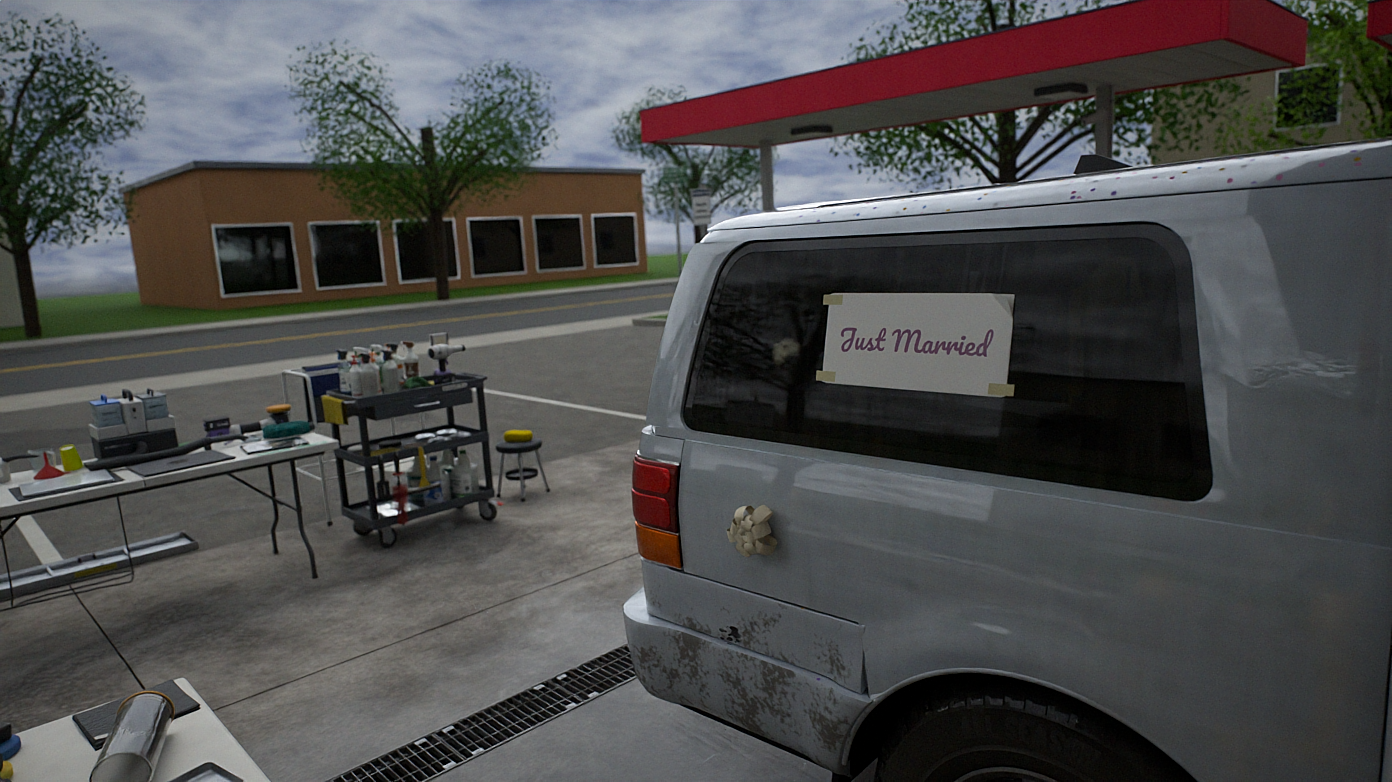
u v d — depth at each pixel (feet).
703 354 7.159
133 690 11.809
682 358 7.266
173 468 13.828
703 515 7.116
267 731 10.605
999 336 5.500
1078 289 5.207
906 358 5.921
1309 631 4.385
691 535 7.252
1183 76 21.823
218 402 35.952
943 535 5.698
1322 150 4.680
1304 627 4.398
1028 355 5.378
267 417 31.878
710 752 9.667
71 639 13.558
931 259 5.868
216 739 5.953
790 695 6.740
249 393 37.947
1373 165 4.379
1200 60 19.624
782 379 6.623
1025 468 5.398
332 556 16.669
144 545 17.654
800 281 6.562
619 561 15.585
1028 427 5.376
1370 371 4.233
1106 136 22.795
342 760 9.917
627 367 39.479
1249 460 4.567
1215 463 4.673
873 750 7.096
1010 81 21.100
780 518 6.583
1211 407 4.681
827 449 6.372
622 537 16.836
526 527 17.754
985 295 5.577
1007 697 5.680
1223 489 4.653
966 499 5.593
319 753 10.080
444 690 11.366
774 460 6.621
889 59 22.273
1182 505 4.791
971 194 5.918
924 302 5.857
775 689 6.835
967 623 5.636
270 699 11.368
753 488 6.749
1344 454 4.297
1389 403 4.180
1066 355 5.226
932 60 21.423
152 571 16.392
